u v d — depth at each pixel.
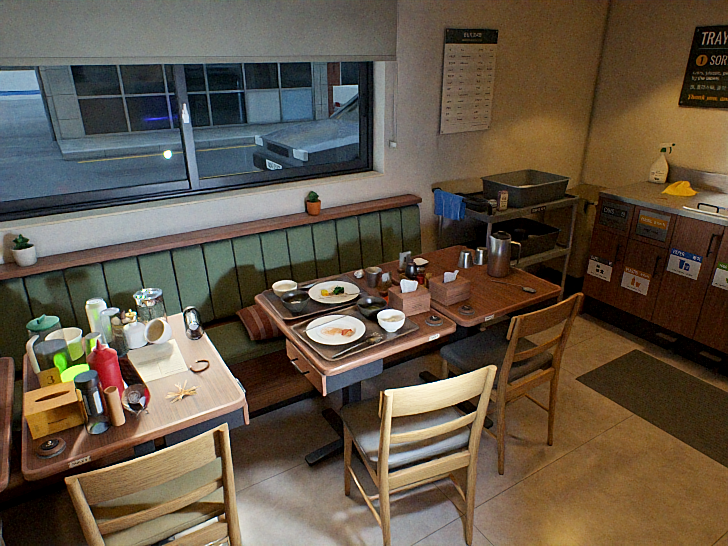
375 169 3.062
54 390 1.466
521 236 3.485
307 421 2.549
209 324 2.593
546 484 2.160
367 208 2.859
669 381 2.824
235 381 1.639
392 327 1.883
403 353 2.934
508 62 3.214
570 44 3.452
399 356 2.925
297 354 1.880
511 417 2.563
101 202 2.374
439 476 1.977
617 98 3.613
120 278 2.275
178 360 1.755
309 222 2.690
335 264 2.848
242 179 2.686
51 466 1.303
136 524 1.335
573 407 2.632
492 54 3.106
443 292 2.116
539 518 2.002
